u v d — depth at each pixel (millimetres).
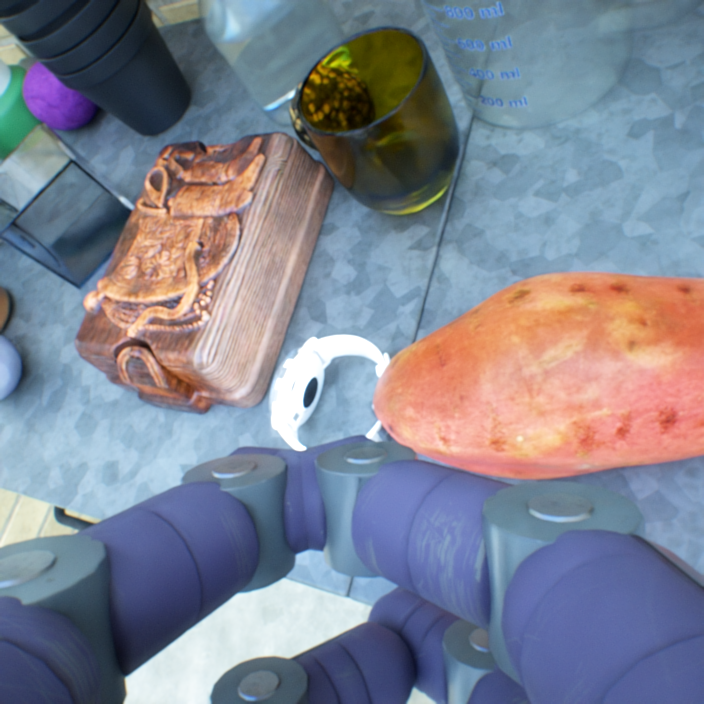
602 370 213
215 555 95
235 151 398
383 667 128
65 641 69
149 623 83
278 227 380
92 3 438
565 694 58
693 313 219
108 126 587
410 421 248
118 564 83
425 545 91
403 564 95
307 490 112
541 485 92
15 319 516
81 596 75
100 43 455
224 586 97
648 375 213
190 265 363
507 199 362
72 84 482
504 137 383
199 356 337
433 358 245
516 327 226
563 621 63
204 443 378
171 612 87
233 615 1286
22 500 1157
